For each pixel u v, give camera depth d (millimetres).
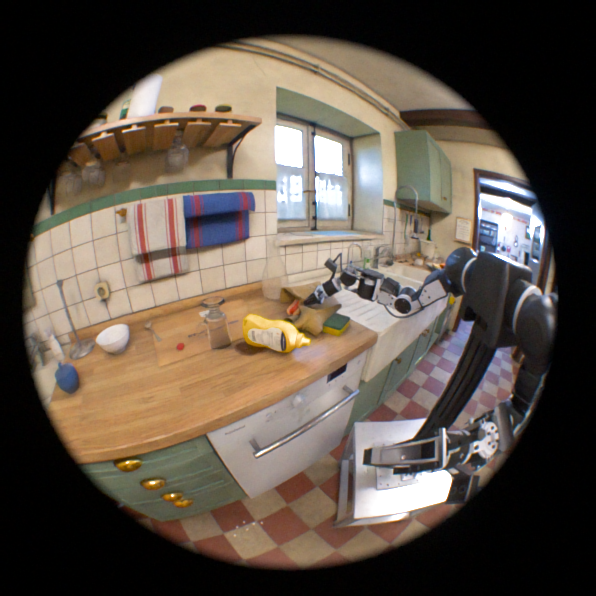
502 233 4294
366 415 1093
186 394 424
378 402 1139
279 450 621
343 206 1615
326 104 877
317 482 861
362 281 675
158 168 592
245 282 1001
